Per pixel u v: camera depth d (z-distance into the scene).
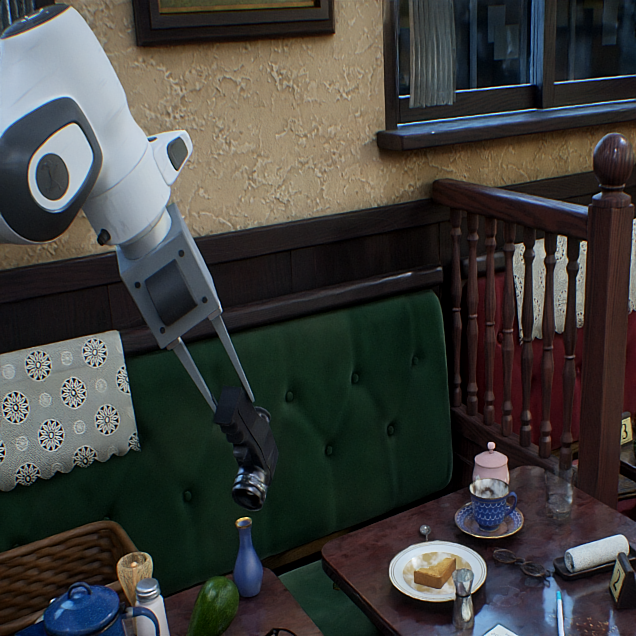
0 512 1.773
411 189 2.291
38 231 0.770
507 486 1.730
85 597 1.189
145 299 0.913
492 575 1.605
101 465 1.867
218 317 0.978
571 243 1.888
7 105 0.751
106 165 0.825
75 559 1.800
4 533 1.787
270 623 1.504
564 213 1.868
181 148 0.910
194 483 1.992
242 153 2.015
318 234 2.150
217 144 1.978
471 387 2.328
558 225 1.890
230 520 2.043
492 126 2.228
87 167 0.788
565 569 1.602
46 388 1.792
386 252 2.286
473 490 1.745
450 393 2.515
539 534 1.727
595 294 1.820
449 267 2.406
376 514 2.290
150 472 1.924
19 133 0.743
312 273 2.178
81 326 1.901
